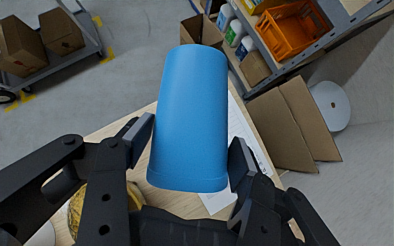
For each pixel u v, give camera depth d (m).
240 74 1.271
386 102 0.703
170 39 1.375
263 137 0.928
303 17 0.913
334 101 0.797
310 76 1.093
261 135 0.940
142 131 0.081
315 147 0.721
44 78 1.190
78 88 1.217
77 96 1.207
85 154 0.058
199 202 0.356
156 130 0.095
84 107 1.203
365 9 0.366
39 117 1.142
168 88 0.092
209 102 0.089
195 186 0.088
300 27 0.888
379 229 0.316
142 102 1.266
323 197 0.520
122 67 1.287
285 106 0.668
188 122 0.089
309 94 0.641
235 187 0.082
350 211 0.406
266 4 0.799
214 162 0.091
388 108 0.704
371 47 0.666
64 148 0.051
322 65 0.962
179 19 1.418
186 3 1.456
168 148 0.090
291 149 0.741
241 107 0.400
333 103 0.801
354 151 0.664
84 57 1.138
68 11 0.762
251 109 0.925
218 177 0.092
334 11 0.440
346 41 0.748
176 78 0.090
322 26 0.839
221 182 0.093
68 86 1.208
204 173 0.089
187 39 1.044
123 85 1.267
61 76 1.212
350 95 0.870
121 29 1.336
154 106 0.375
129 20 1.358
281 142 0.791
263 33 0.841
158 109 0.097
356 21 0.399
